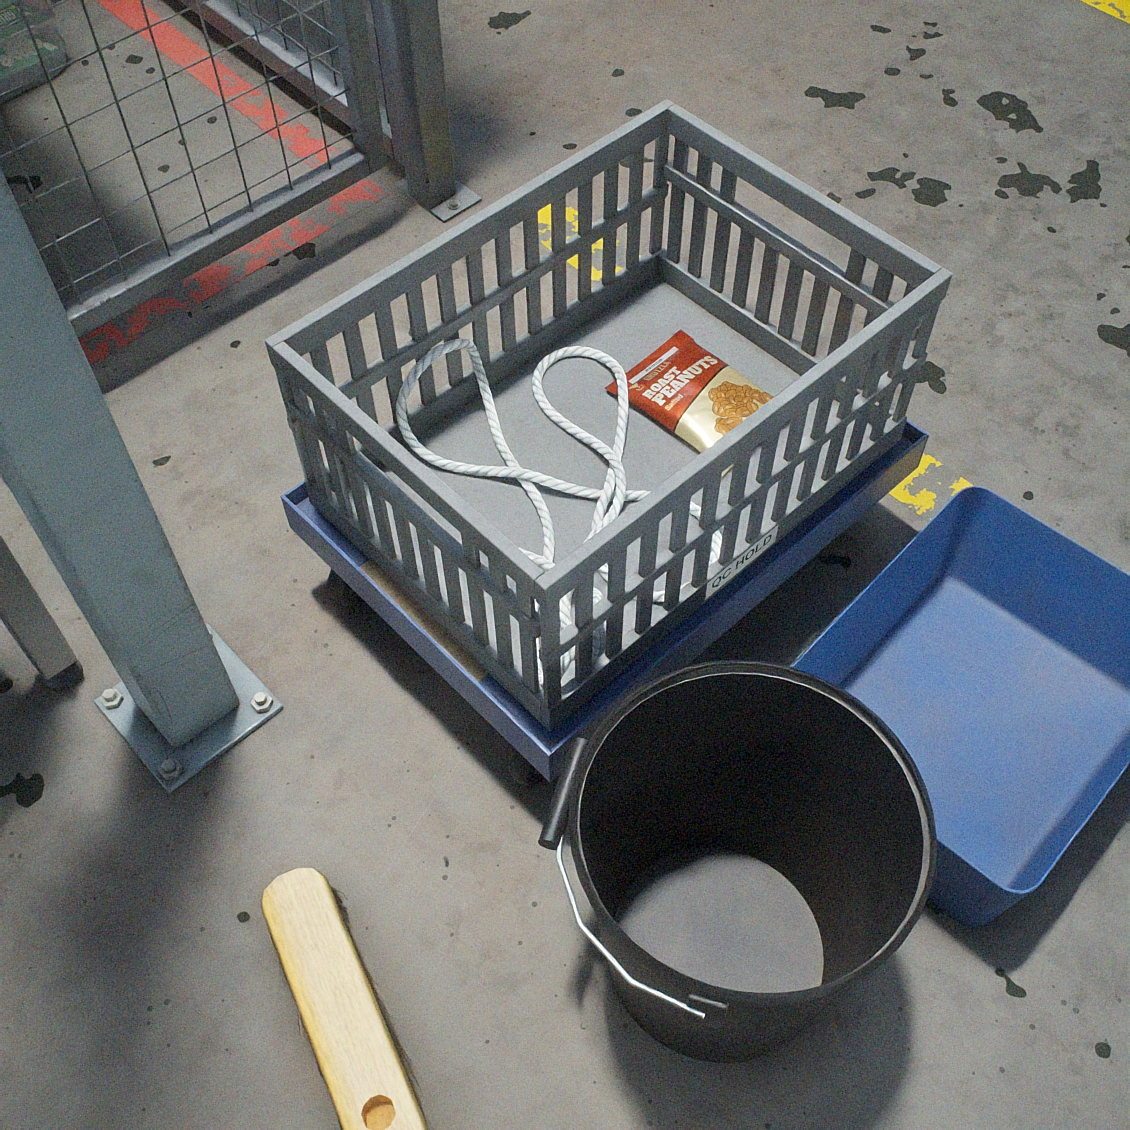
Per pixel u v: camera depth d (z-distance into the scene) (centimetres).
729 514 112.0
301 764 128.5
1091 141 185.6
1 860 122.8
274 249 173.1
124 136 187.4
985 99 191.6
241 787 127.1
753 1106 109.6
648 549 104.9
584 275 137.4
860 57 198.0
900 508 147.0
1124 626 128.3
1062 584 130.8
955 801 125.6
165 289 168.7
